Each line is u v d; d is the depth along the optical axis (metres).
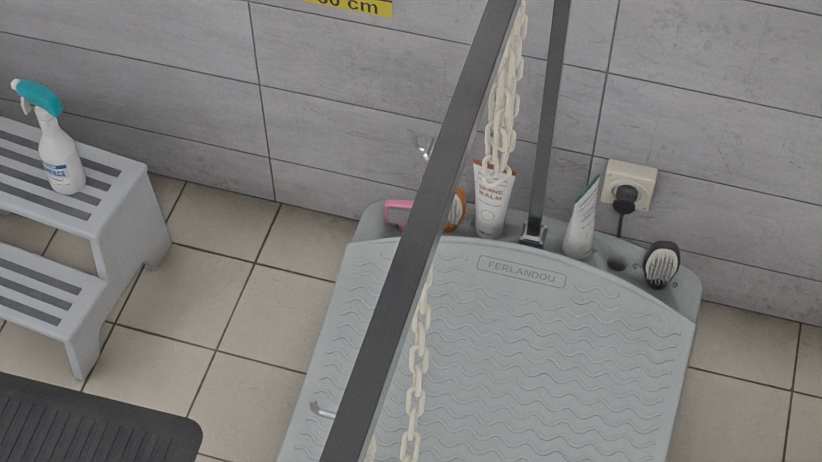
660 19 1.818
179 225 2.436
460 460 1.796
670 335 1.922
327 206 2.429
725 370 2.225
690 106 1.938
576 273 1.995
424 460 1.796
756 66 1.834
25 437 2.142
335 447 0.820
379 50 2.044
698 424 2.159
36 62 2.337
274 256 2.389
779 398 2.188
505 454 1.801
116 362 2.247
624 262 2.059
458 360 1.899
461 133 0.987
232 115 2.291
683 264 2.250
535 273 1.996
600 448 1.804
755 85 1.864
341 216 2.441
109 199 2.147
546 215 2.254
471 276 1.993
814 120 1.883
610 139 2.050
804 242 2.107
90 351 2.209
